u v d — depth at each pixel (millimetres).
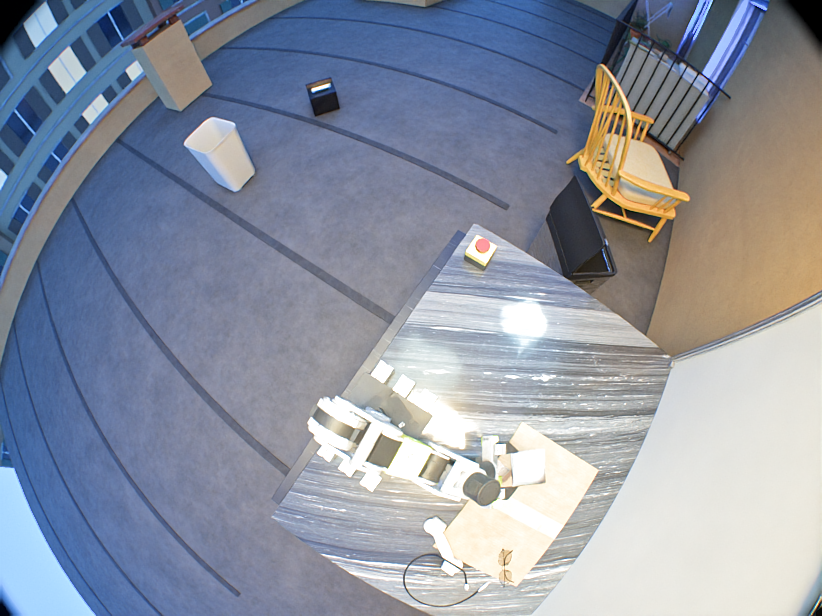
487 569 739
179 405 1687
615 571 544
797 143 466
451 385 894
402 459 506
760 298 759
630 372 886
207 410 1682
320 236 1965
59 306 1924
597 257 1445
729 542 283
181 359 1768
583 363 900
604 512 770
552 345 917
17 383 1687
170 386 1720
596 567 623
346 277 1885
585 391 877
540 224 1965
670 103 1755
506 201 2014
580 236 1177
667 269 1825
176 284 1913
